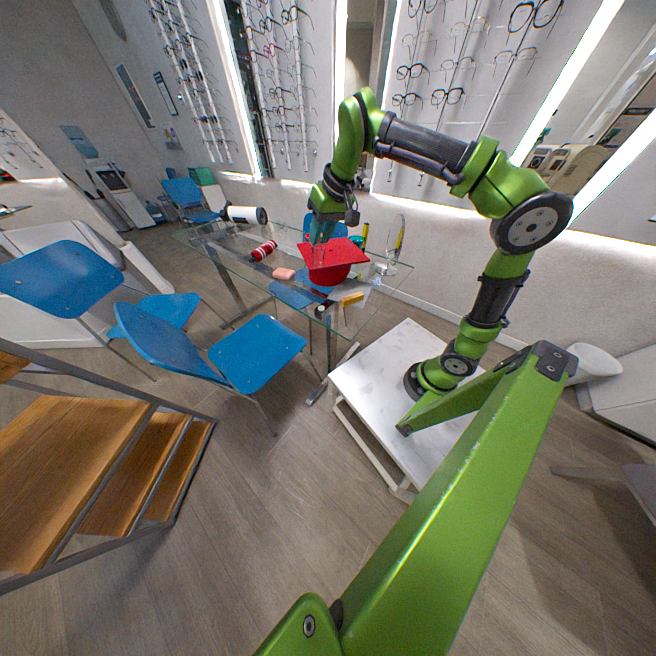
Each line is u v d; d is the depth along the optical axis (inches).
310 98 43.78
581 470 29.80
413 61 28.03
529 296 44.55
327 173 11.46
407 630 2.40
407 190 44.03
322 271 24.26
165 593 24.04
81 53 83.56
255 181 78.44
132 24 64.66
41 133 85.45
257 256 29.75
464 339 14.82
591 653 21.31
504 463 3.73
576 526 28.99
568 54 22.73
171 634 21.92
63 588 23.96
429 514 3.24
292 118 49.41
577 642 21.84
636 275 32.20
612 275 34.01
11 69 73.85
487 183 8.30
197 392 44.12
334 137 47.90
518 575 25.56
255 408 41.85
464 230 44.47
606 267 33.88
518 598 24.18
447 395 10.95
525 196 7.86
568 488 32.37
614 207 27.75
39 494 17.62
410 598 2.58
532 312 46.27
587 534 28.35
